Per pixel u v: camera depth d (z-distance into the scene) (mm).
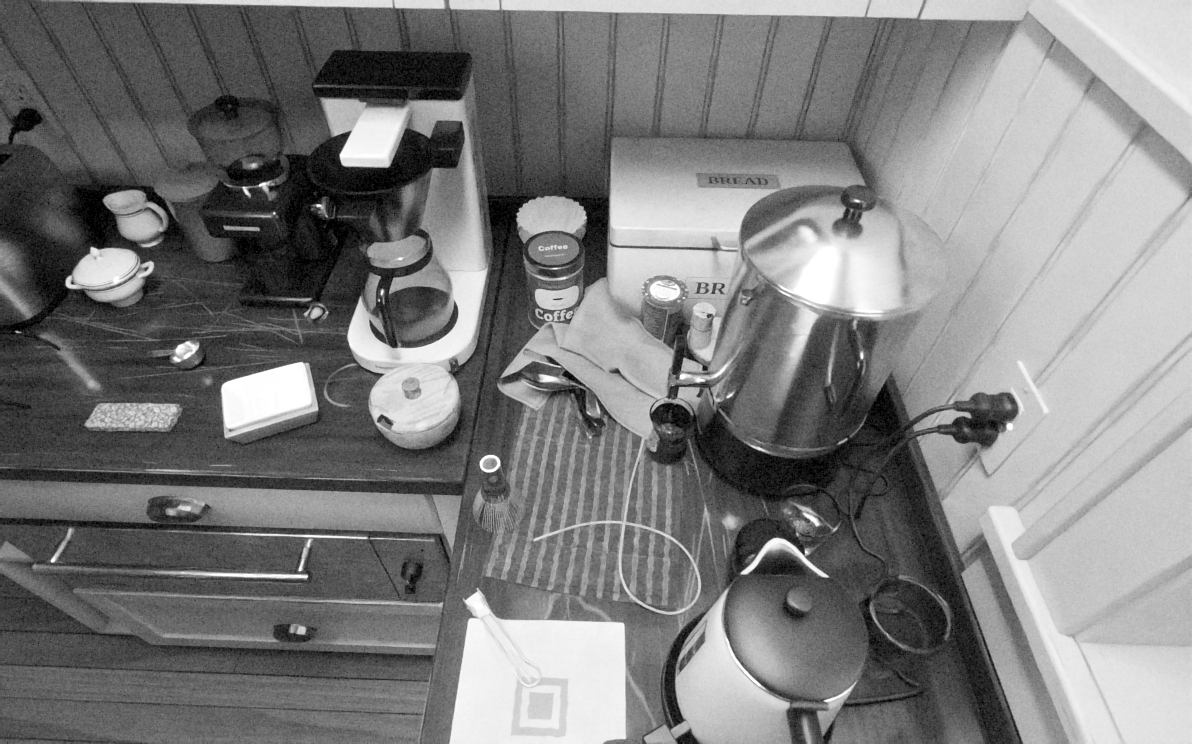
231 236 983
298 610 1310
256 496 957
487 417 943
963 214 782
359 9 995
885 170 997
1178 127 483
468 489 864
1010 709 643
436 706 689
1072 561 565
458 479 874
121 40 1043
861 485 871
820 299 594
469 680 705
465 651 725
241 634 1461
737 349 714
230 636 1469
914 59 915
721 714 575
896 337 631
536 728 674
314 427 929
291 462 890
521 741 666
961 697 698
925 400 856
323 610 1305
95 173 1233
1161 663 564
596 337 1029
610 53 1033
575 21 997
